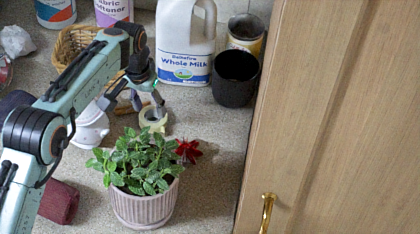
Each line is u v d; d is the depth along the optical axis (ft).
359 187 2.576
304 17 1.927
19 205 2.408
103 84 2.907
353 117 2.265
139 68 3.309
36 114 2.468
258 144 2.466
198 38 3.888
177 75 4.041
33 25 4.397
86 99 2.773
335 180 2.576
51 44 4.293
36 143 2.415
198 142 3.782
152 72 3.491
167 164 3.038
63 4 4.224
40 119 2.446
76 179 3.623
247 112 4.034
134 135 3.213
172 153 3.252
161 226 3.470
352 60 2.066
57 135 2.474
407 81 2.064
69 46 4.159
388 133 2.283
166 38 3.798
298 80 2.147
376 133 2.295
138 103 3.765
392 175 2.473
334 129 2.351
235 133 3.919
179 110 4.004
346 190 2.609
